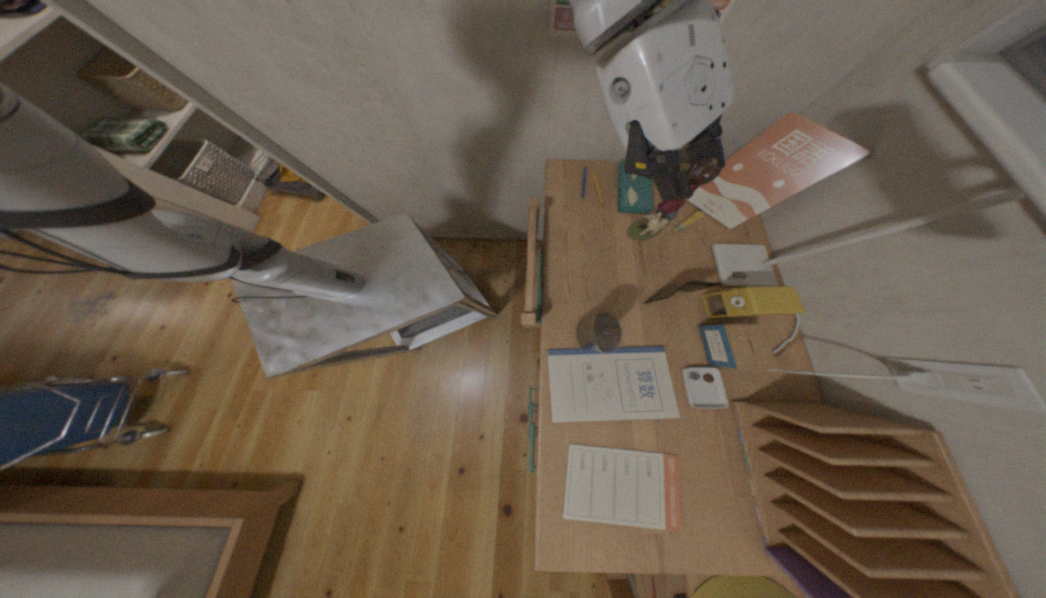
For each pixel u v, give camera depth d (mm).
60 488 895
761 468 446
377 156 767
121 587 604
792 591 453
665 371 510
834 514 346
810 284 537
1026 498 298
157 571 638
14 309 1236
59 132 164
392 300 576
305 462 1025
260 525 831
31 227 183
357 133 678
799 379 513
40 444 814
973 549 318
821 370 509
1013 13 317
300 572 905
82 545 703
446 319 1020
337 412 1093
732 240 631
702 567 406
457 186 917
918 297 387
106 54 1062
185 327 1216
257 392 1117
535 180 868
